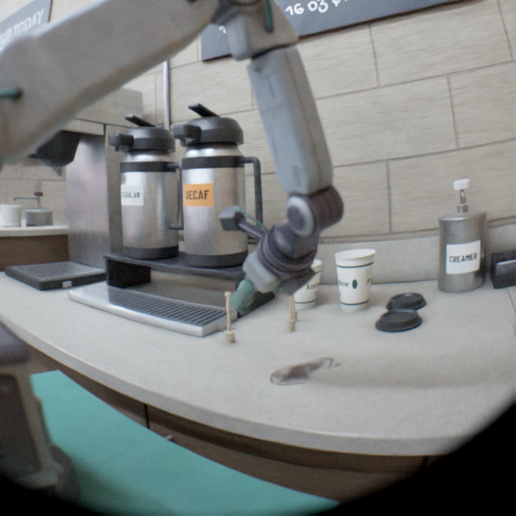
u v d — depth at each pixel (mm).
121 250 1224
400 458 248
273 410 368
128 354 571
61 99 285
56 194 1778
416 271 851
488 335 416
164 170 1052
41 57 288
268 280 409
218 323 706
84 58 304
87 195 1287
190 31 348
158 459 276
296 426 321
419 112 960
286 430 322
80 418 352
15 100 271
